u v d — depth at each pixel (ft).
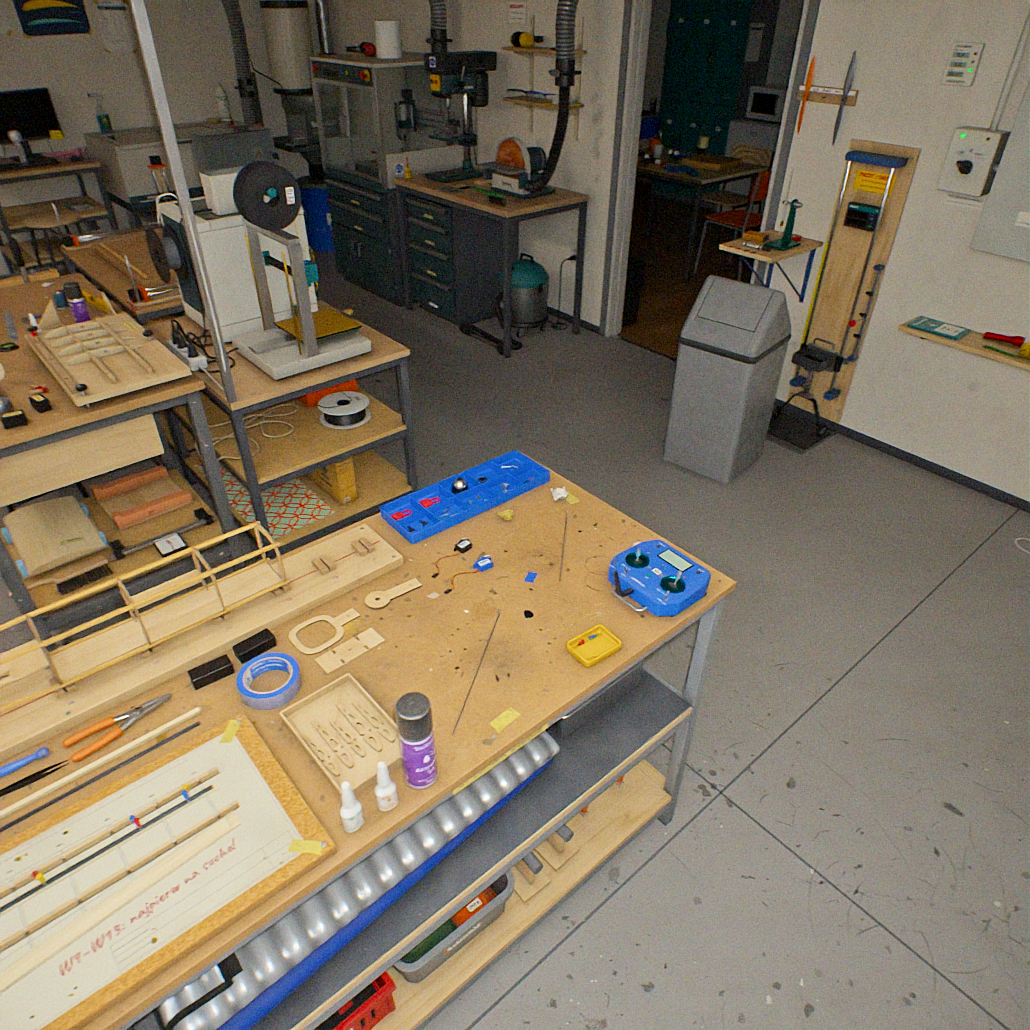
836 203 10.738
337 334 8.671
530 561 5.021
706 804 6.648
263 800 3.472
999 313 9.713
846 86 9.985
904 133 9.758
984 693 7.706
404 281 16.378
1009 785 6.811
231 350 8.615
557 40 12.346
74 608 7.743
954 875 6.114
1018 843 6.344
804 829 6.452
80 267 11.046
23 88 15.808
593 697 5.221
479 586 4.810
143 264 10.571
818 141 10.651
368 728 3.859
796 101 10.652
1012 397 9.979
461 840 4.521
